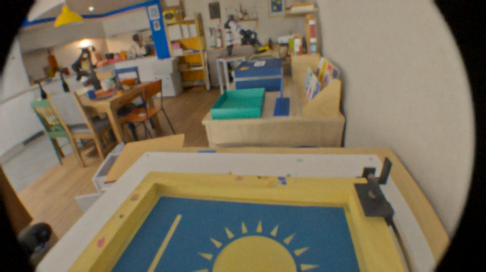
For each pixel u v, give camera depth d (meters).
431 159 0.369
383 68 0.576
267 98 1.308
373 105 0.662
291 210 0.356
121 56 5.551
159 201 0.412
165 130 3.077
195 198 0.415
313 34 1.442
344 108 1.005
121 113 2.607
